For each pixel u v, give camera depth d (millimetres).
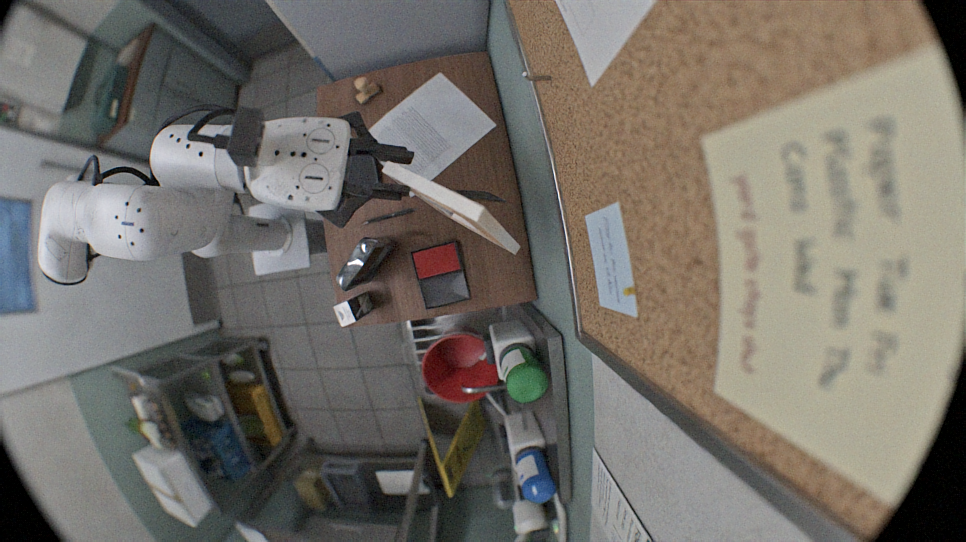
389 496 1250
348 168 303
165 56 810
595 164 246
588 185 270
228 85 1395
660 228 166
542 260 567
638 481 207
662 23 111
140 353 807
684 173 133
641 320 201
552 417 500
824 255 52
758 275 87
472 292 653
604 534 272
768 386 74
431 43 641
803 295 62
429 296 650
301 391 1472
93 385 455
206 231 243
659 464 175
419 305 652
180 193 202
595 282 290
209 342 1284
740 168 91
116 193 135
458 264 641
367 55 633
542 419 619
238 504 975
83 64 423
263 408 1309
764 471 59
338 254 656
